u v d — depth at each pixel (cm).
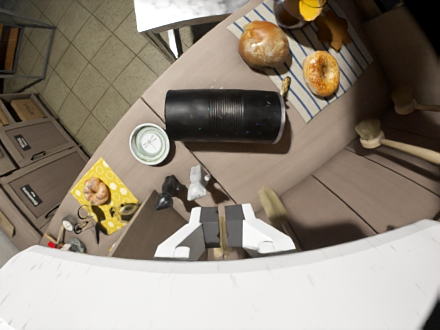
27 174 81.8
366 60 23.8
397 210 15.0
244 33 25.0
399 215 14.4
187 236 7.3
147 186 44.8
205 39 29.4
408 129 19.0
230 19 26.9
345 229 21.1
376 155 23.7
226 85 32.8
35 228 70.2
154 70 109.3
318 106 31.0
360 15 19.6
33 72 115.9
